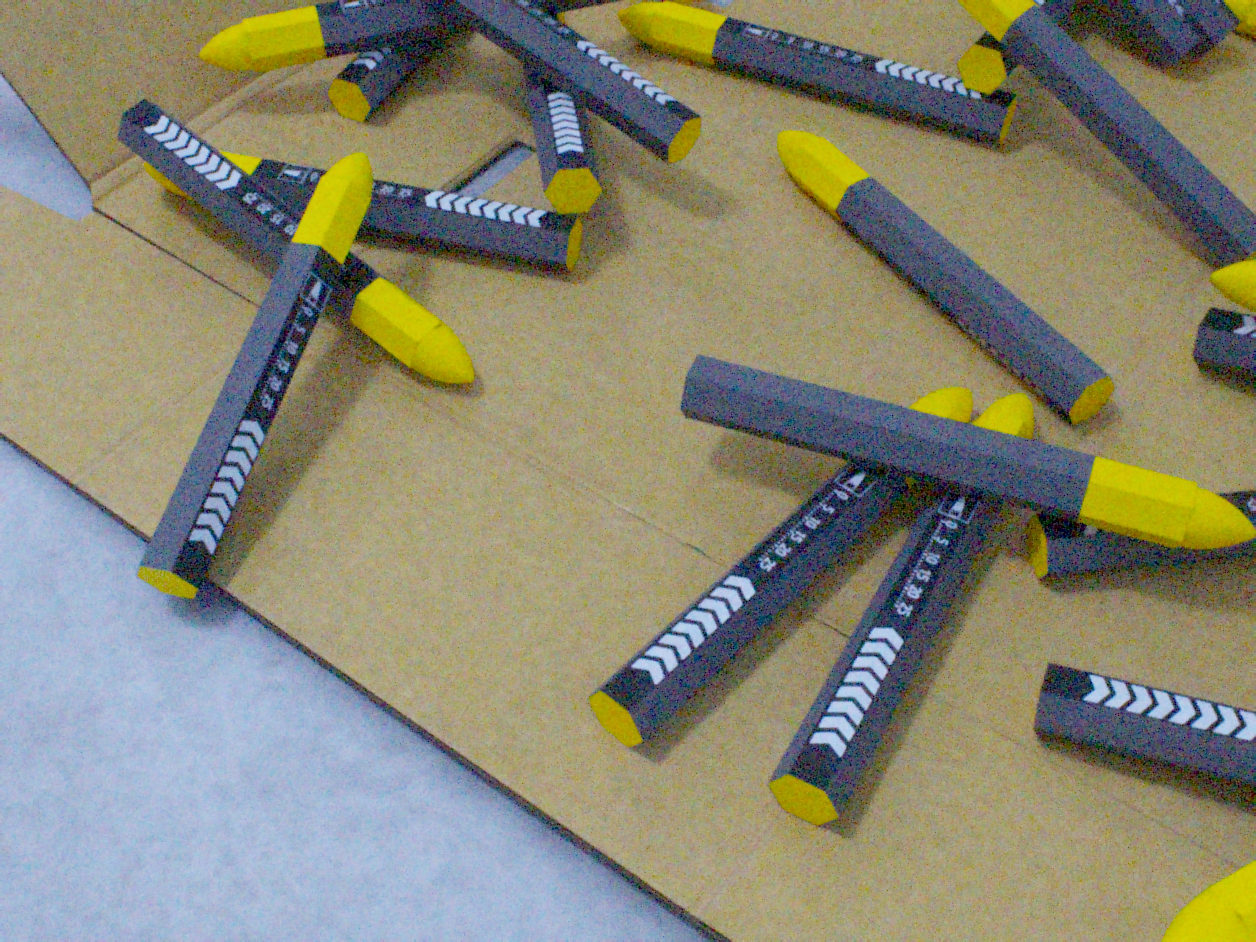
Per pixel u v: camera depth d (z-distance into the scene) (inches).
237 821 11.72
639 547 13.18
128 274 15.54
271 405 13.42
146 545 13.45
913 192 16.34
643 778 11.68
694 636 11.93
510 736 11.92
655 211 16.16
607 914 11.24
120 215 16.11
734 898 11.01
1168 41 17.39
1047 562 12.60
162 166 15.43
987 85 16.55
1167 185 15.35
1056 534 12.58
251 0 17.68
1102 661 12.34
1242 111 17.26
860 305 15.18
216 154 15.29
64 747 12.13
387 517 13.41
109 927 11.15
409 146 16.91
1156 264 15.55
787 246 15.78
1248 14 17.94
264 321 13.68
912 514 13.41
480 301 15.26
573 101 16.03
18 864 11.47
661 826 11.40
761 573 12.34
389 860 11.51
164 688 12.49
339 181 14.44
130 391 14.44
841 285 15.38
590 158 15.39
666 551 13.16
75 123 16.32
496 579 12.95
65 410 14.27
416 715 12.06
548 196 15.19
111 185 16.40
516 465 13.82
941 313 15.10
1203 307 15.12
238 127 17.10
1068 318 15.04
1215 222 15.11
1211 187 15.18
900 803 11.50
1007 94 16.64
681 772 11.71
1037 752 11.79
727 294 15.30
